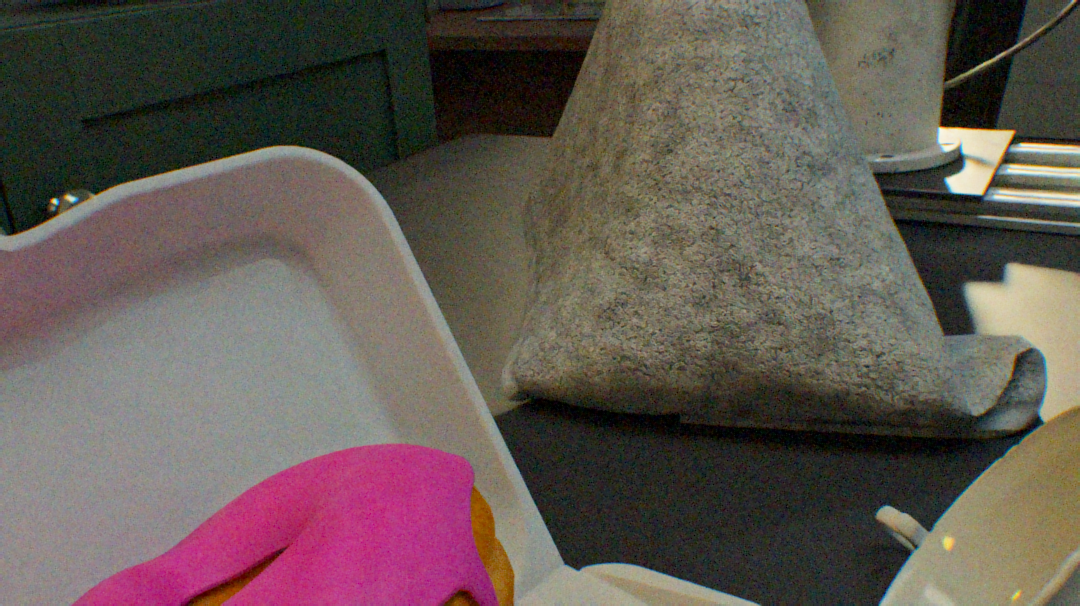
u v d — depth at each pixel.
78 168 0.699
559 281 0.442
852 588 0.299
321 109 0.917
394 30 0.980
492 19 1.433
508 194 0.753
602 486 0.361
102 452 0.215
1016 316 0.476
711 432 0.393
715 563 0.315
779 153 0.368
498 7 1.664
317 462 0.199
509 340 0.492
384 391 0.262
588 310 0.401
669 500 0.350
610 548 0.326
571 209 0.453
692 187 0.376
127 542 0.212
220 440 0.232
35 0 0.992
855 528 0.327
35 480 0.205
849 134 0.383
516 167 0.832
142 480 0.218
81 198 0.671
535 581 0.247
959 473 0.353
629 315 0.386
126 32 0.717
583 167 0.444
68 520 0.206
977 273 0.532
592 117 0.437
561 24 1.336
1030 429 0.378
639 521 0.339
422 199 0.757
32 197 0.672
